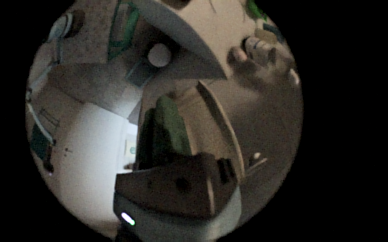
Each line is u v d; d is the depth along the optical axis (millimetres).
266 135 100
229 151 118
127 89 1206
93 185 579
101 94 1196
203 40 160
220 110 160
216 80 298
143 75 866
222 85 268
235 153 105
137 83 931
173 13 112
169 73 694
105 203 484
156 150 51
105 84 1079
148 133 80
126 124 1671
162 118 68
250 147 129
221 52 178
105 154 1020
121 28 406
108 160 997
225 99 244
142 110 862
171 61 781
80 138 842
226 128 140
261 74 138
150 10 165
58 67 551
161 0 79
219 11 83
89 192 453
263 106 127
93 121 1153
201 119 199
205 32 141
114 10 136
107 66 888
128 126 1785
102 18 145
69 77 794
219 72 295
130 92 1253
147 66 796
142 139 78
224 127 145
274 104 93
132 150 1474
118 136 1364
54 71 540
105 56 286
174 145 53
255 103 152
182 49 697
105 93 1196
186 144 63
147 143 72
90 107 1220
